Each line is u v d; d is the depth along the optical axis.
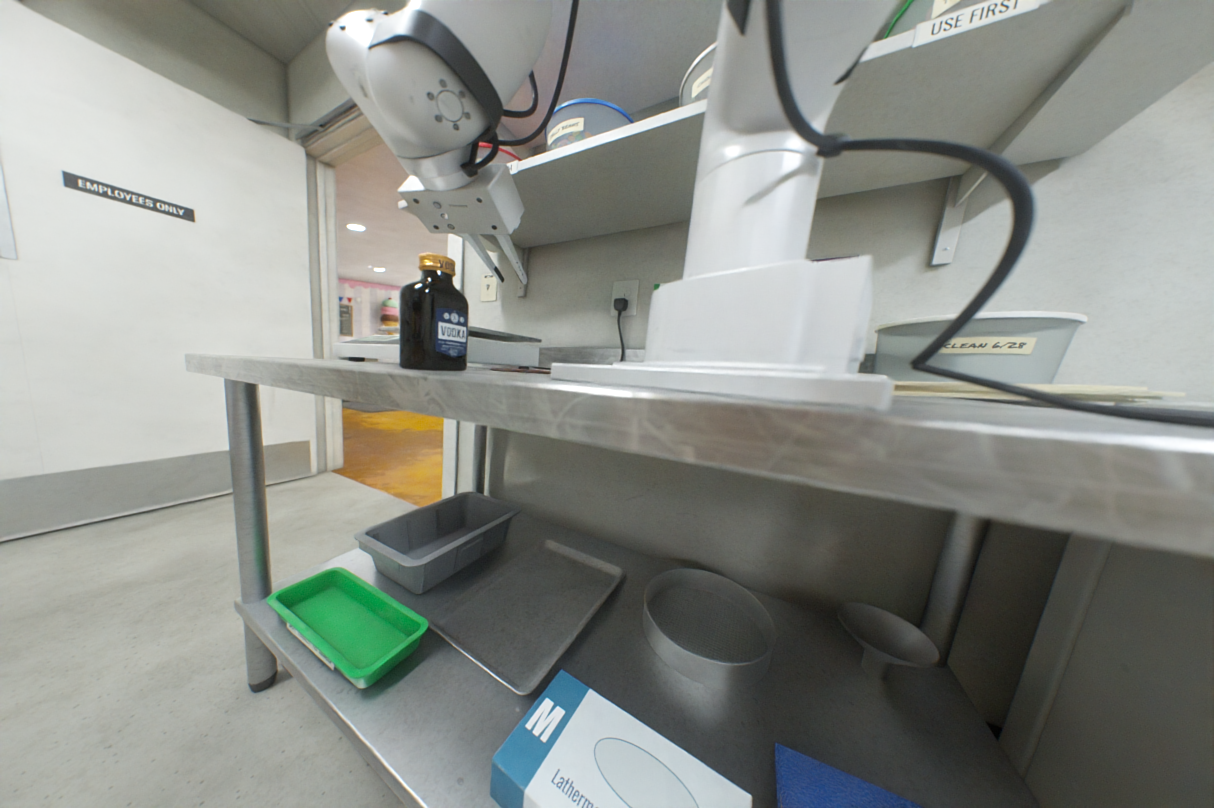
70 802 0.447
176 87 1.143
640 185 0.579
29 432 1.008
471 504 0.883
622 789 0.310
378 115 0.249
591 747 0.343
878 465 0.108
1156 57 0.315
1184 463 0.079
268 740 0.531
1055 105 0.373
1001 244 0.498
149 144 1.114
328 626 0.532
